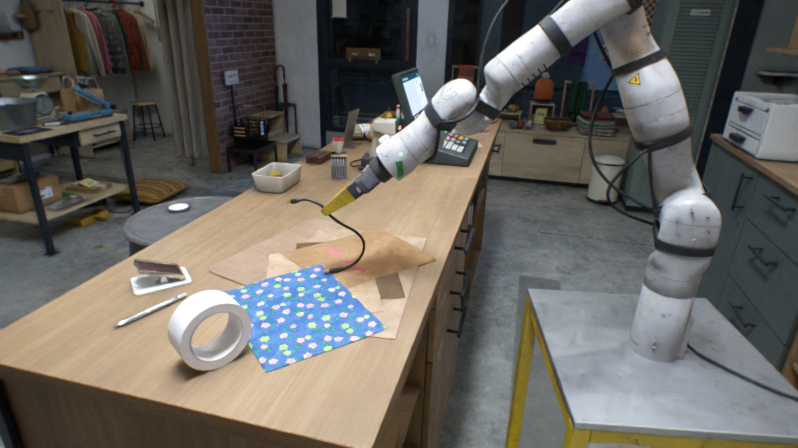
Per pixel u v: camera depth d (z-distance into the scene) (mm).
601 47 876
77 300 902
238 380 714
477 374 2107
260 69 5202
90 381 704
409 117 1803
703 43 3454
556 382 927
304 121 5672
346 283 971
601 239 3484
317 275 996
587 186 4576
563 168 4508
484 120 866
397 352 784
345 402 678
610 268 3067
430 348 1245
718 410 838
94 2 5061
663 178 903
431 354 1251
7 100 3078
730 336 1042
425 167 1791
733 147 2227
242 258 1071
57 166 4811
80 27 4823
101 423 758
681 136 830
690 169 887
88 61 4951
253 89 5118
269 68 5378
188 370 731
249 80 5029
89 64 4964
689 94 3592
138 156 5226
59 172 4632
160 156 5248
